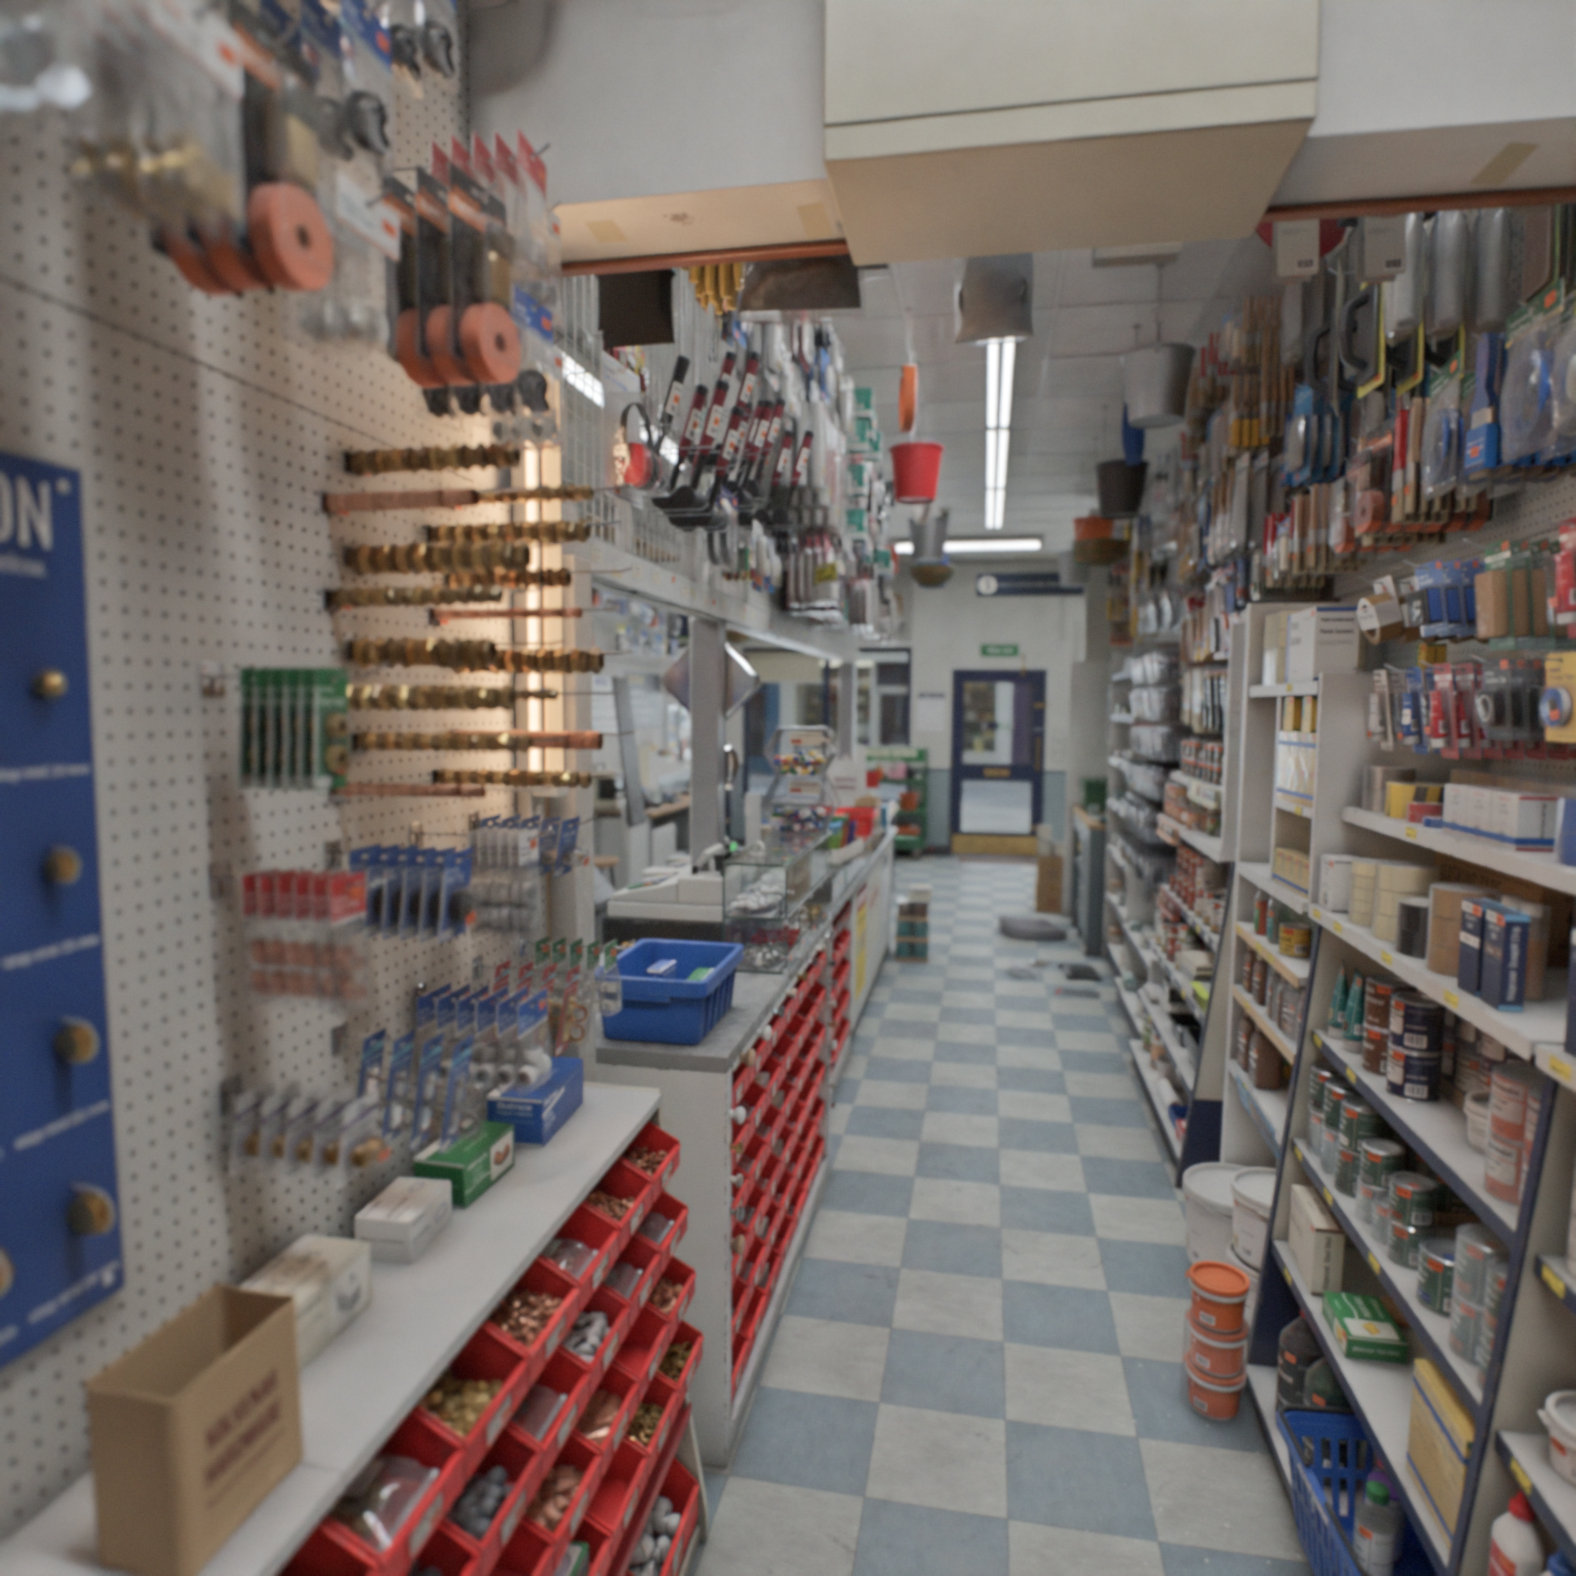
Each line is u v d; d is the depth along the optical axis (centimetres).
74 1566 84.6
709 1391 218.4
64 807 91.0
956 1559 195.3
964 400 522.1
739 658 347.0
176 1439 82.0
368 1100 111.8
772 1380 248.2
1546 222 176.9
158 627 102.6
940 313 405.7
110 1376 86.0
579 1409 142.1
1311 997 234.3
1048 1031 519.2
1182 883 420.6
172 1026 105.5
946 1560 195.0
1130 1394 243.3
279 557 120.1
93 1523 89.2
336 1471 96.3
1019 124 131.0
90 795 93.7
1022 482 712.8
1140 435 428.8
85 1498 92.1
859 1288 288.3
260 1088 113.9
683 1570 188.8
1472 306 198.5
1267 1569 192.5
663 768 969.7
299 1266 117.8
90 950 94.0
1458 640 213.4
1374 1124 204.2
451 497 124.2
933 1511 207.3
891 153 134.5
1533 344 168.7
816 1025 353.4
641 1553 179.4
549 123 157.6
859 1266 299.8
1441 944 170.5
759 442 310.4
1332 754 229.1
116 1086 98.6
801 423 358.5
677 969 251.1
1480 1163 164.8
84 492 93.5
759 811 454.9
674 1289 191.1
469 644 130.5
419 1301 124.5
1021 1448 225.3
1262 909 277.5
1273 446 400.2
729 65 151.4
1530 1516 133.0
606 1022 221.3
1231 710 333.5
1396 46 133.7
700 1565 193.6
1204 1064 344.5
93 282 93.6
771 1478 216.2
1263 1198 253.7
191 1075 108.2
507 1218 145.1
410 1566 112.7
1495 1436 139.8
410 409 146.4
